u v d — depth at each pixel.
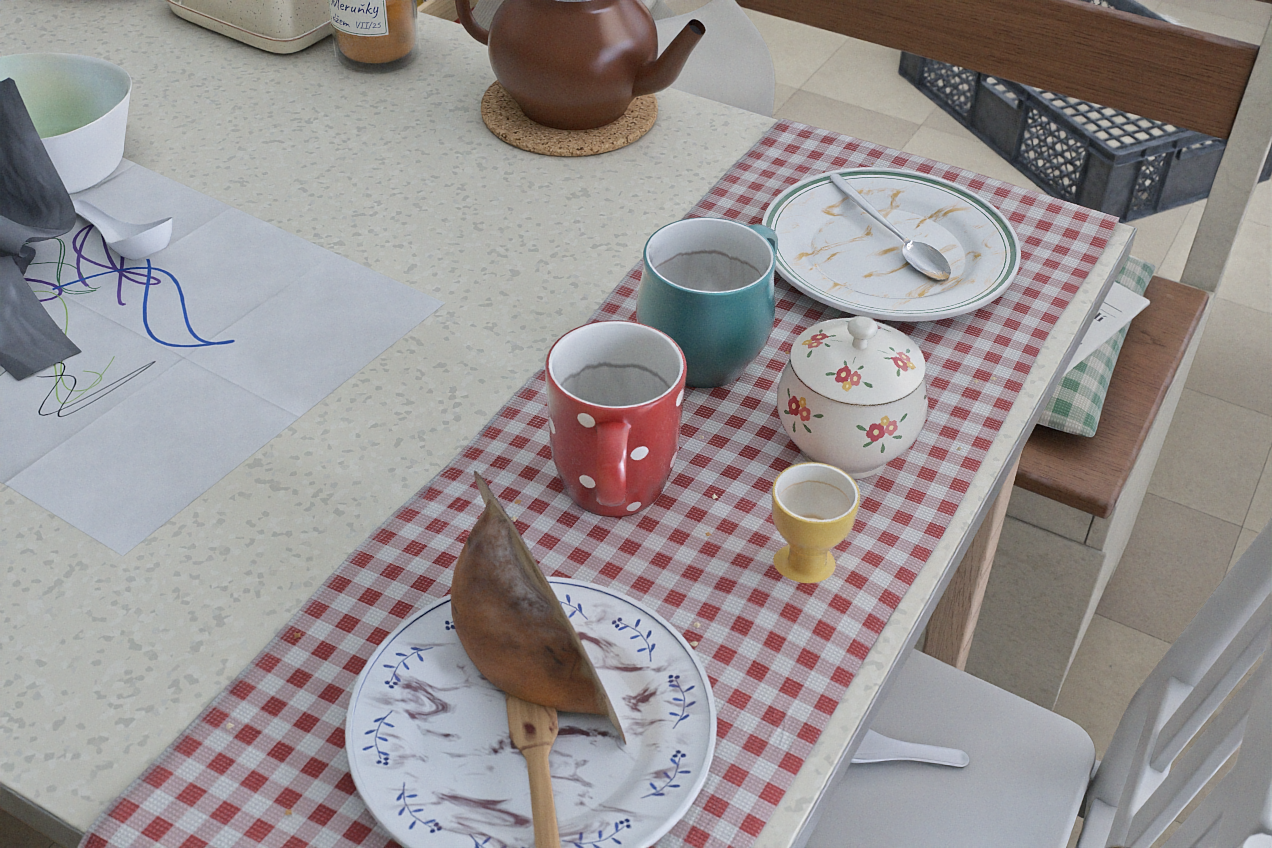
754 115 1.247
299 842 0.718
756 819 0.734
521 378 0.985
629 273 1.073
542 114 1.193
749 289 0.921
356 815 0.732
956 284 1.054
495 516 0.773
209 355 0.995
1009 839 1.073
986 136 2.677
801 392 0.880
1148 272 1.555
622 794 0.730
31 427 0.938
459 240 1.102
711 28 1.591
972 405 0.972
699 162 1.190
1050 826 1.082
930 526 0.889
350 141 1.202
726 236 0.980
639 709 0.774
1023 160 2.603
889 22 1.657
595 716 0.770
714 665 0.806
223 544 0.867
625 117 1.225
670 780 0.731
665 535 0.879
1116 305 1.485
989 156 2.641
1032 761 1.125
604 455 0.808
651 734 0.758
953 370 0.999
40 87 1.178
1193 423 2.114
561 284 1.064
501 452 0.929
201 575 0.848
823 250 1.087
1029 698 1.571
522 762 0.748
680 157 1.195
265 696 0.784
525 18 1.153
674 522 0.887
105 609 0.828
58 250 1.081
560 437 0.853
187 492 0.898
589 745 0.756
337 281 1.060
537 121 1.212
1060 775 1.116
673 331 0.939
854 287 1.054
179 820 0.723
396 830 0.702
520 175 1.170
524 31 1.152
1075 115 2.745
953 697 1.168
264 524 0.880
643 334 0.874
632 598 0.814
